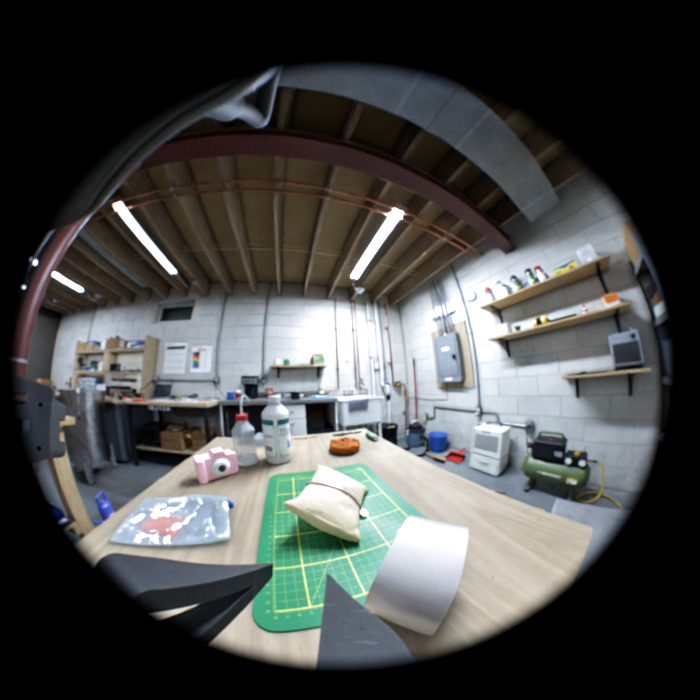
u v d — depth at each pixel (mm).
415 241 1626
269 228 1372
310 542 131
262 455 400
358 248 1815
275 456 353
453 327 1911
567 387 713
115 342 1314
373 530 150
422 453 1815
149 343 1576
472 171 605
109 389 1246
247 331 2234
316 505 158
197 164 470
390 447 449
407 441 2234
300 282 2541
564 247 540
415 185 645
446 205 753
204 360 1990
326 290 2692
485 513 133
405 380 2901
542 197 378
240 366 2147
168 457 1407
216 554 88
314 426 2220
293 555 109
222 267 1713
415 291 2588
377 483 266
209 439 1363
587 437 490
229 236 1353
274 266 2052
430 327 2336
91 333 1249
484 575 51
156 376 1680
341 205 1171
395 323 3009
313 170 783
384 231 1296
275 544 122
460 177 700
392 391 2791
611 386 373
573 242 451
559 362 785
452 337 1844
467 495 182
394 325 2993
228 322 2160
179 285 1731
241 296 2261
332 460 385
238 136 270
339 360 2588
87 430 545
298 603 51
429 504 186
